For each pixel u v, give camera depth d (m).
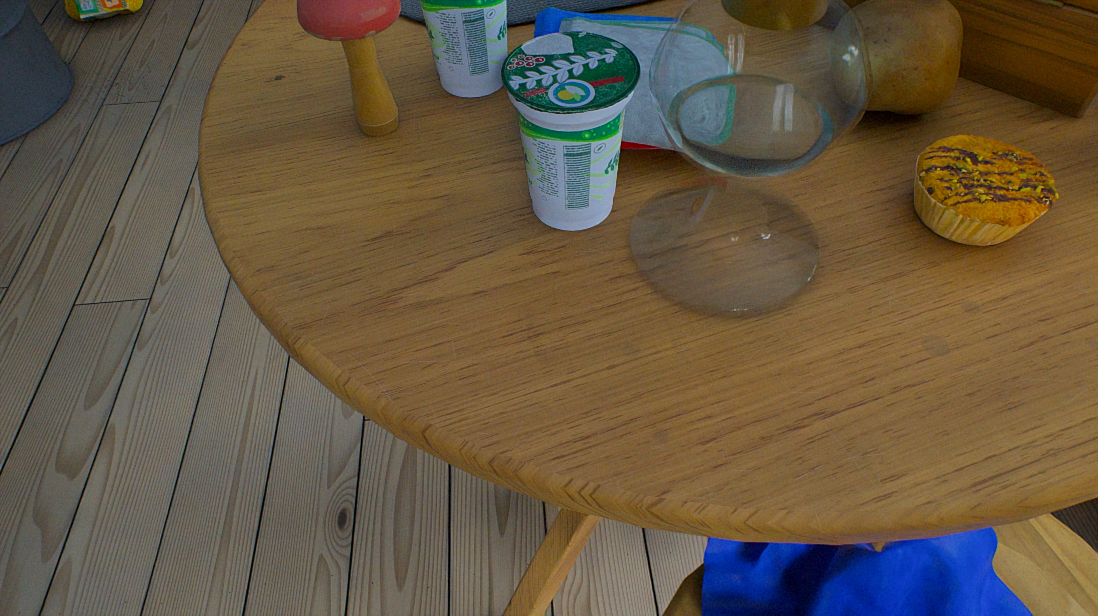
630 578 1.057
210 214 0.480
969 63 0.534
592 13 0.621
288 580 1.073
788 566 0.593
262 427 1.238
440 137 0.521
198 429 1.239
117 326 1.390
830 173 0.483
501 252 0.448
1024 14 0.493
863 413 0.368
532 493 0.361
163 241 1.531
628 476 0.351
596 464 0.355
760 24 0.312
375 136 0.525
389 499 1.147
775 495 0.342
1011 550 0.620
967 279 0.421
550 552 0.931
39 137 1.771
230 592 1.064
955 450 0.354
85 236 1.547
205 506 1.150
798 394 0.376
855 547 0.539
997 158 0.433
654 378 0.386
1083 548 0.618
